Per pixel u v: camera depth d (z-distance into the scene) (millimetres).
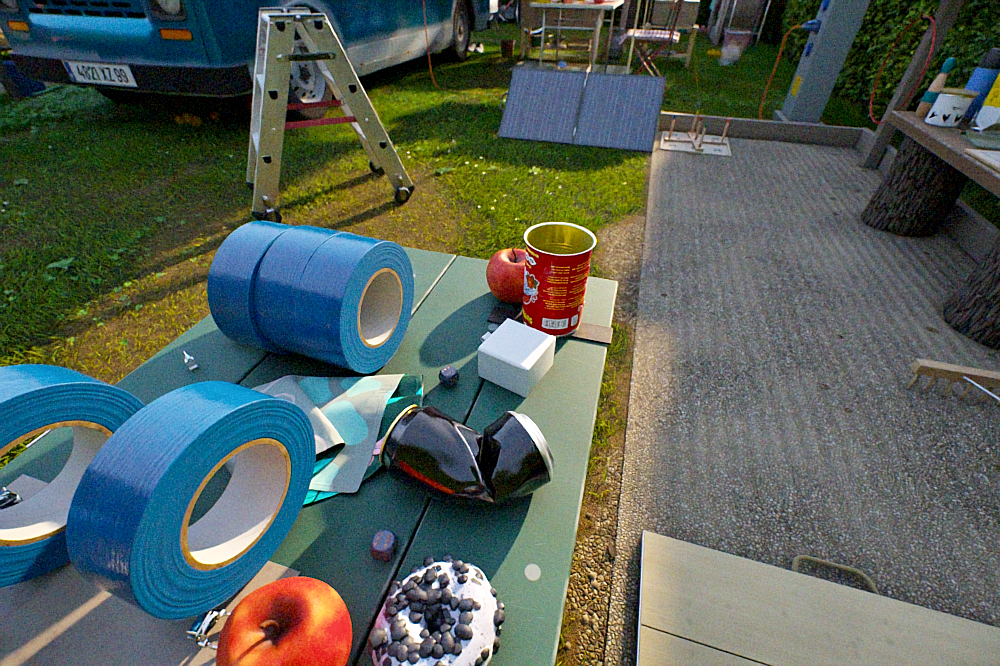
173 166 2601
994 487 1016
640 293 1617
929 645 750
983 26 2628
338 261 408
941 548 906
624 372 1301
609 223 2075
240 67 2641
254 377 480
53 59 2752
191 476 250
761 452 1084
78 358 1320
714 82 4696
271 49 1686
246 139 3026
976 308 1409
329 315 399
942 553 898
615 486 1012
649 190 2387
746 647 745
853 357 1358
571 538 347
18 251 1788
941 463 1065
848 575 863
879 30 3815
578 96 3043
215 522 320
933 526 942
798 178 2556
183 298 1566
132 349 1354
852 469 1049
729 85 4656
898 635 761
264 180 1924
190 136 3065
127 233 1940
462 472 334
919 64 2367
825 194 2373
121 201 2205
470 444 352
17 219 2000
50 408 290
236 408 271
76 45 2698
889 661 732
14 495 358
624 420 1162
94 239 1896
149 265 1736
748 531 929
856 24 2932
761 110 3853
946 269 1776
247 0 2582
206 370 487
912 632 765
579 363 503
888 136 2586
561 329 526
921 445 1105
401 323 509
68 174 2482
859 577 861
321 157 2749
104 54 2676
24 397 276
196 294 1586
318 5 3059
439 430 349
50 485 341
